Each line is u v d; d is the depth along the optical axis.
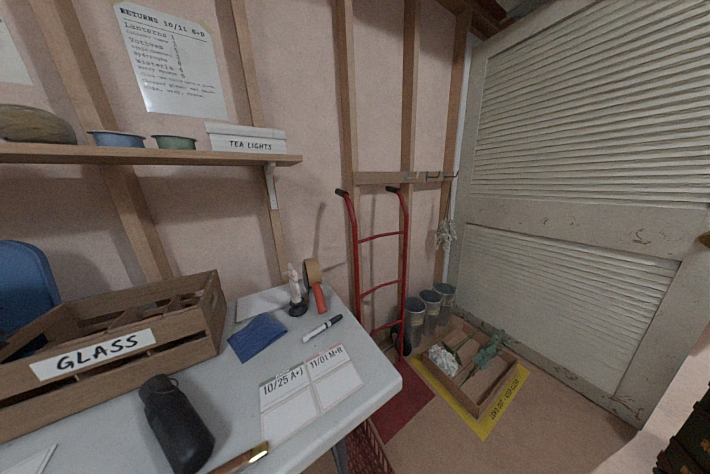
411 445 0.836
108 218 0.587
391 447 0.832
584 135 0.851
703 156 0.638
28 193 0.502
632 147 0.747
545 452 0.802
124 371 0.390
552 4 0.852
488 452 0.807
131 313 0.534
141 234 0.575
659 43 0.666
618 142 0.771
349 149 0.900
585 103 0.822
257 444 0.321
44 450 0.320
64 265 0.561
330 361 0.462
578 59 0.817
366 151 1.024
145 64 0.557
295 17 0.725
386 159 1.108
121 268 0.626
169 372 0.433
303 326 0.581
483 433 0.867
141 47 0.546
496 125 1.120
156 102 0.585
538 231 1.036
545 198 0.996
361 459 0.794
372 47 0.913
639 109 0.717
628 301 0.818
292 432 0.333
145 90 0.568
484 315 1.401
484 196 1.253
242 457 0.297
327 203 0.970
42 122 0.364
